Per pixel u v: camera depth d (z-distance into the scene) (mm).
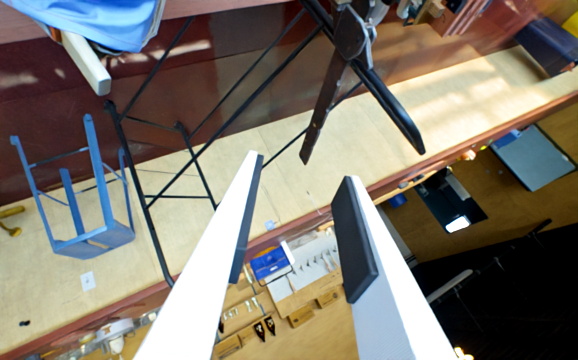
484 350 4878
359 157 2575
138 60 1457
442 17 1145
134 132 1887
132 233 1610
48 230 1349
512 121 2988
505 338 4819
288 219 2186
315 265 4046
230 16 1488
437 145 2801
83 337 1817
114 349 3331
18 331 1607
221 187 2217
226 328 3765
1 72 1209
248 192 56
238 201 51
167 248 1944
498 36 3342
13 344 1578
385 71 2784
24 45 1164
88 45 224
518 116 3213
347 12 481
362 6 457
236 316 3849
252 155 66
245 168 61
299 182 2352
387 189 2712
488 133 2842
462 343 5549
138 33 253
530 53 3491
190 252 1956
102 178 1490
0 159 1579
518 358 4276
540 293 5822
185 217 2062
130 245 1914
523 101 3357
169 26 1380
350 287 53
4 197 1840
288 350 3765
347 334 3972
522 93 3426
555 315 4838
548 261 6064
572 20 3929
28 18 291
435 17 1140
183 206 2098
